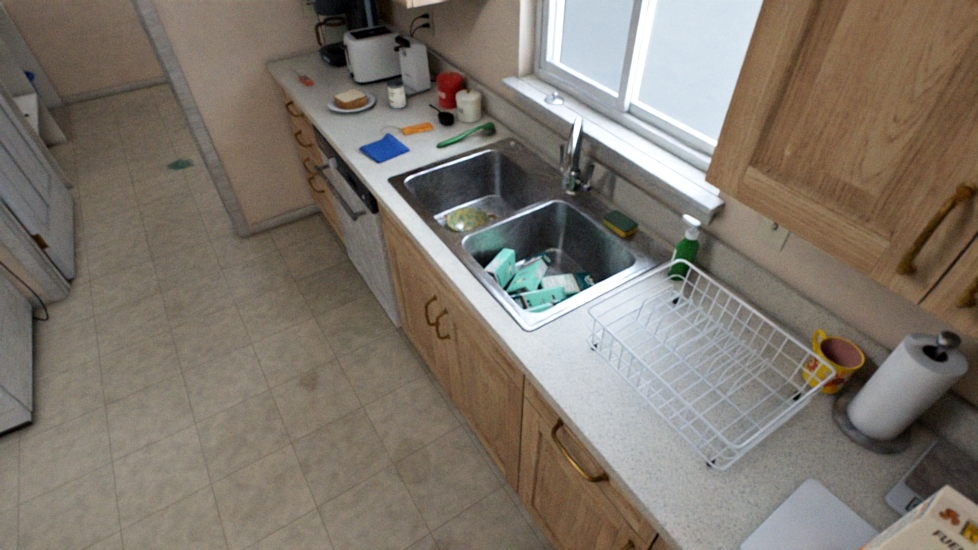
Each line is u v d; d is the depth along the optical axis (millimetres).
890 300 1073
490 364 1501
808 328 1242
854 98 686
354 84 2348
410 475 1965
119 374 2309
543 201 1680
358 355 2379
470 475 1964
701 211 1330
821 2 682
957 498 667
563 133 1789
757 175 850
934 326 1021
